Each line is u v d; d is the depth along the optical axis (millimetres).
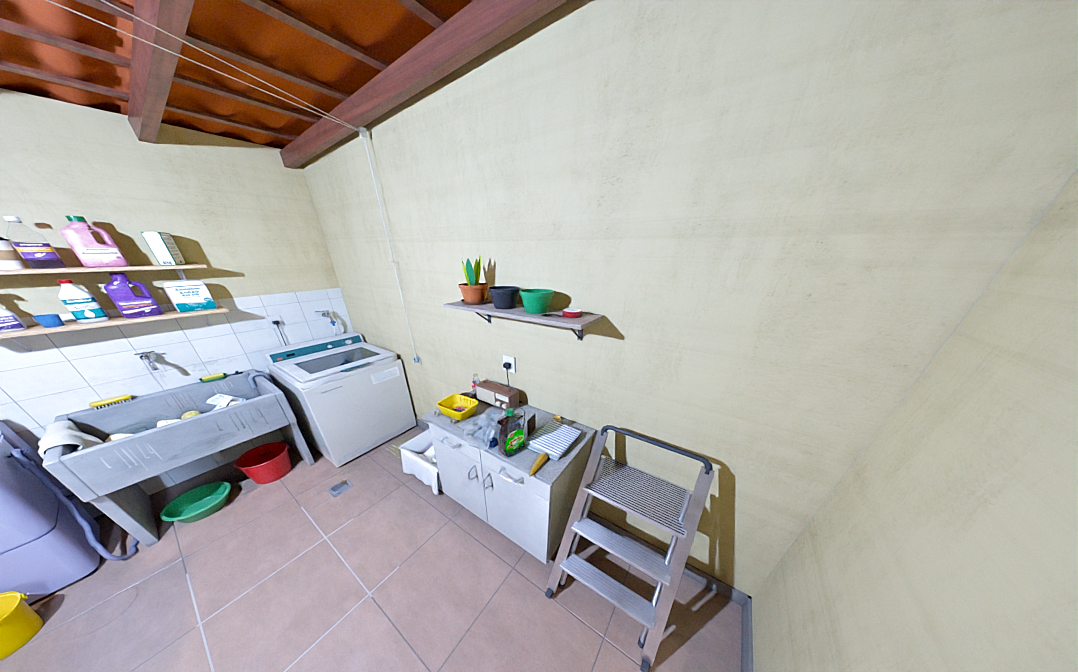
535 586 1275
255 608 1196
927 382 638
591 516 1551
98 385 1493
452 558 1391
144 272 1515
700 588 1268
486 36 839
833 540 778
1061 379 403
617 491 1135
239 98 1232
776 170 673
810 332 750
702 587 1271
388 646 1082
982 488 456
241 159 1683
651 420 1124
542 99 904
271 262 1915
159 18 735
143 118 1199
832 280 690
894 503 617
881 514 643
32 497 1188
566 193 974
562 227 1028
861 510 710
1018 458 422
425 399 2182
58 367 1387
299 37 981
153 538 1446
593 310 1085
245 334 1905
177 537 1492
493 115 1015
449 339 1697
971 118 512
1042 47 455
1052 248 472
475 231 1266
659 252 880
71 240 1256
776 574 1029
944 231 573
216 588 1267
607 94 803
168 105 1270
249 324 1908
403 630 1127
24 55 1013
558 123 904
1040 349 441
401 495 1747
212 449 1480
